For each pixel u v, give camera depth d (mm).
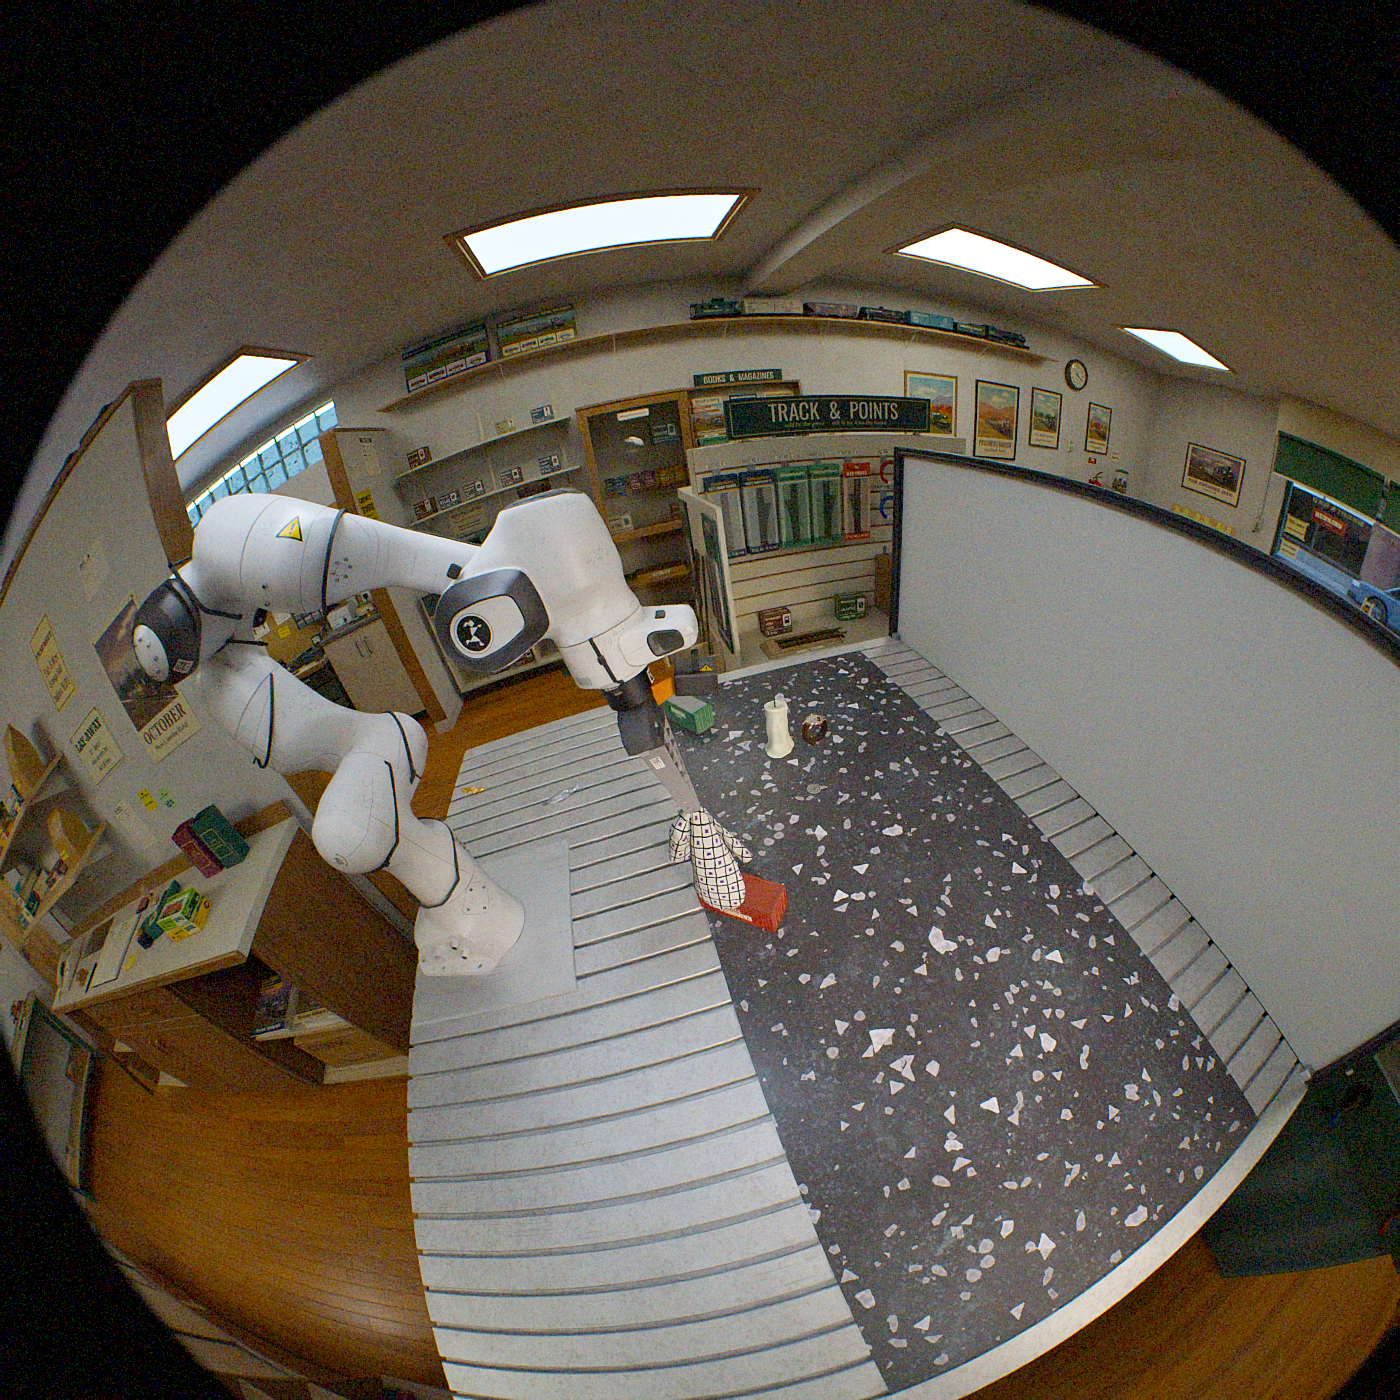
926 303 2447
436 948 597
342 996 820
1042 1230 335
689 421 2576
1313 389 1212
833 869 755
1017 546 780
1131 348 2578
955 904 684
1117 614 621
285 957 665
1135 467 3995
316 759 401
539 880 765
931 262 1699
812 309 2249
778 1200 410
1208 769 530
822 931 673
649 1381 231
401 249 599
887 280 2173
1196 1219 275
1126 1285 248
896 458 995
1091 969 571
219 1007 641
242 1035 692
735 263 1812
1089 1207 339
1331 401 1167
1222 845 525
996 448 3500
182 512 338
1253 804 460
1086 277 1381
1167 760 605
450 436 2142
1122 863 701
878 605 2034
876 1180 417
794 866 765
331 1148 860
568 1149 450
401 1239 703
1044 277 1595
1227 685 465
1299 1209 312
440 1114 462
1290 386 1456
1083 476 3930
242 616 269
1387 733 239
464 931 590
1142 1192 330
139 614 136
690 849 606
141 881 574
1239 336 1202
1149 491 4202
